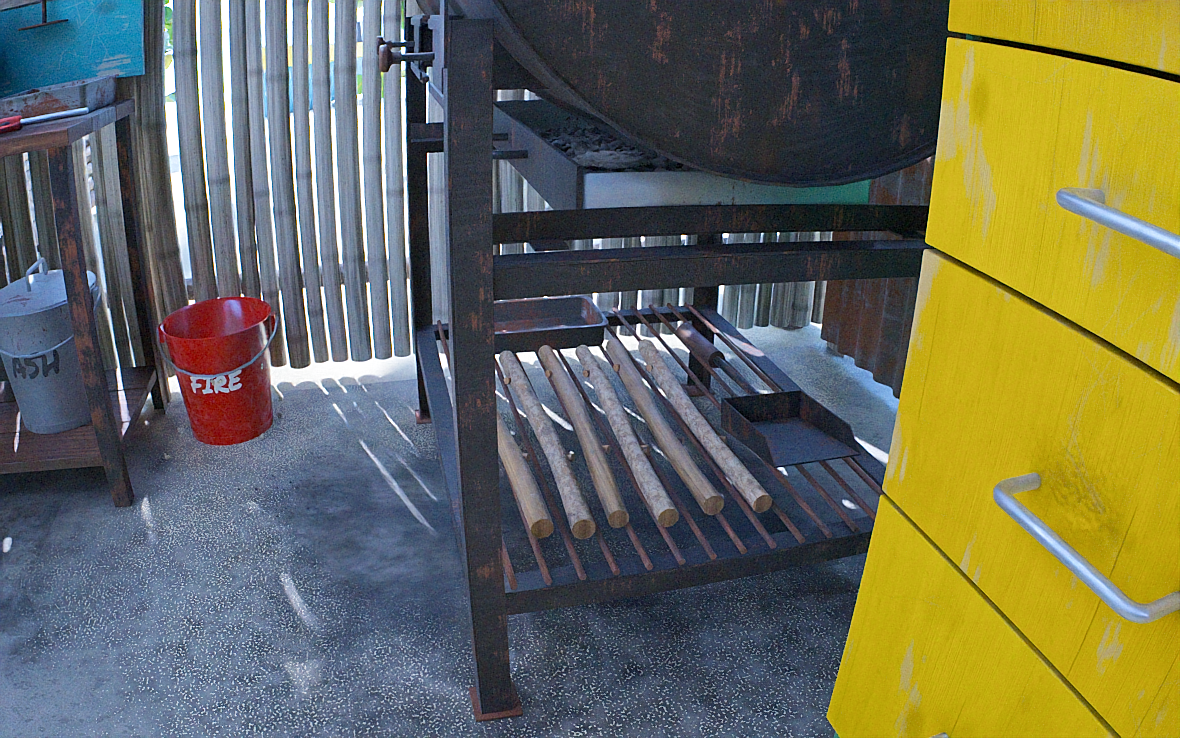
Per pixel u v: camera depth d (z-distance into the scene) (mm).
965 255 523
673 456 1021
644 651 987
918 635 606
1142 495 388
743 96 638
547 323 1448
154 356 1416
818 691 926
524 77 735
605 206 753
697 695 920
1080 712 431
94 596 975
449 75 602
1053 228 440
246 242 1480
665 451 1042
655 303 1780
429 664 945
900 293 1579
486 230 661
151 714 807
